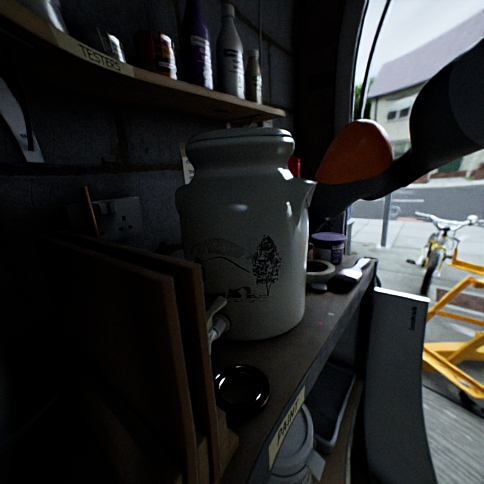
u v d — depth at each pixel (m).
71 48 0.344
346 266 0.722
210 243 0.394
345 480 0.629
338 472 0.632
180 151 0.685
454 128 0.361
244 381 0.352
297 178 0.420
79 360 0.328
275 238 0.388
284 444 0.525
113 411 0.255
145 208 0.624
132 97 0.501
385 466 1.013
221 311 0.426
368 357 0.886
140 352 0.211
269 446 0.279
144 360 0.210
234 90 0.662
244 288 0.402
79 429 0.311
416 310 0.736
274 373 0.363
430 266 2.069
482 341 1.395
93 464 0.280
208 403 0.217
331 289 0.596
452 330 1.796
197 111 0.655
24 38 0.336
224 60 0.639
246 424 0.292
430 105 0.370
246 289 0.403
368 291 0.803
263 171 0.392
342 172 0.503
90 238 0.292
